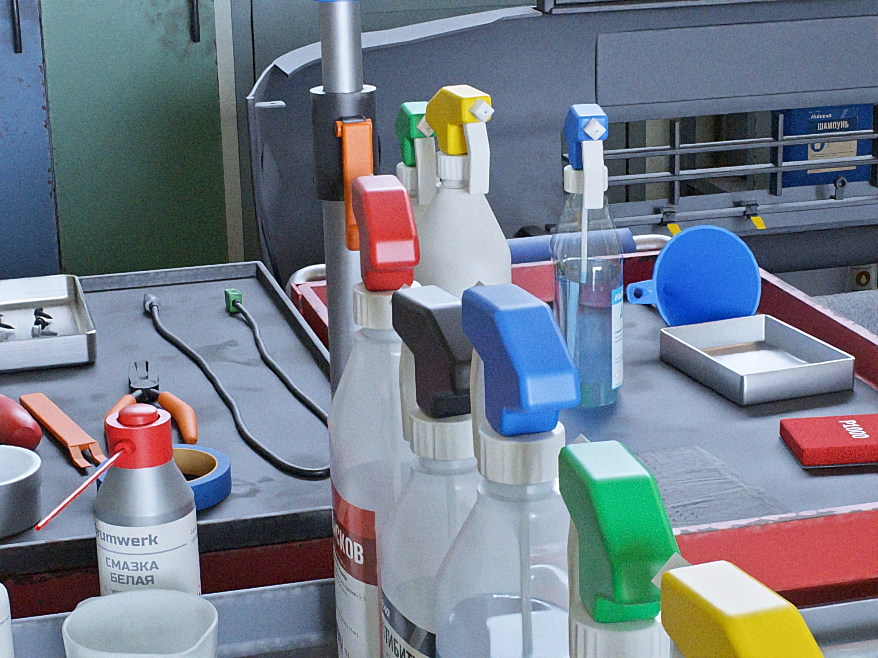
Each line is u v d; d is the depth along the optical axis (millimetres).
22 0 3414
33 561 1277
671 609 593
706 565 600
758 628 559
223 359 1699
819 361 1695
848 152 4019
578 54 2586
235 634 1107
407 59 2478
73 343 1680
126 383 1640
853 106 3995
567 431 1569
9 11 3413
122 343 1753
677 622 590
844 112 3992
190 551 1023
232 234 4117
